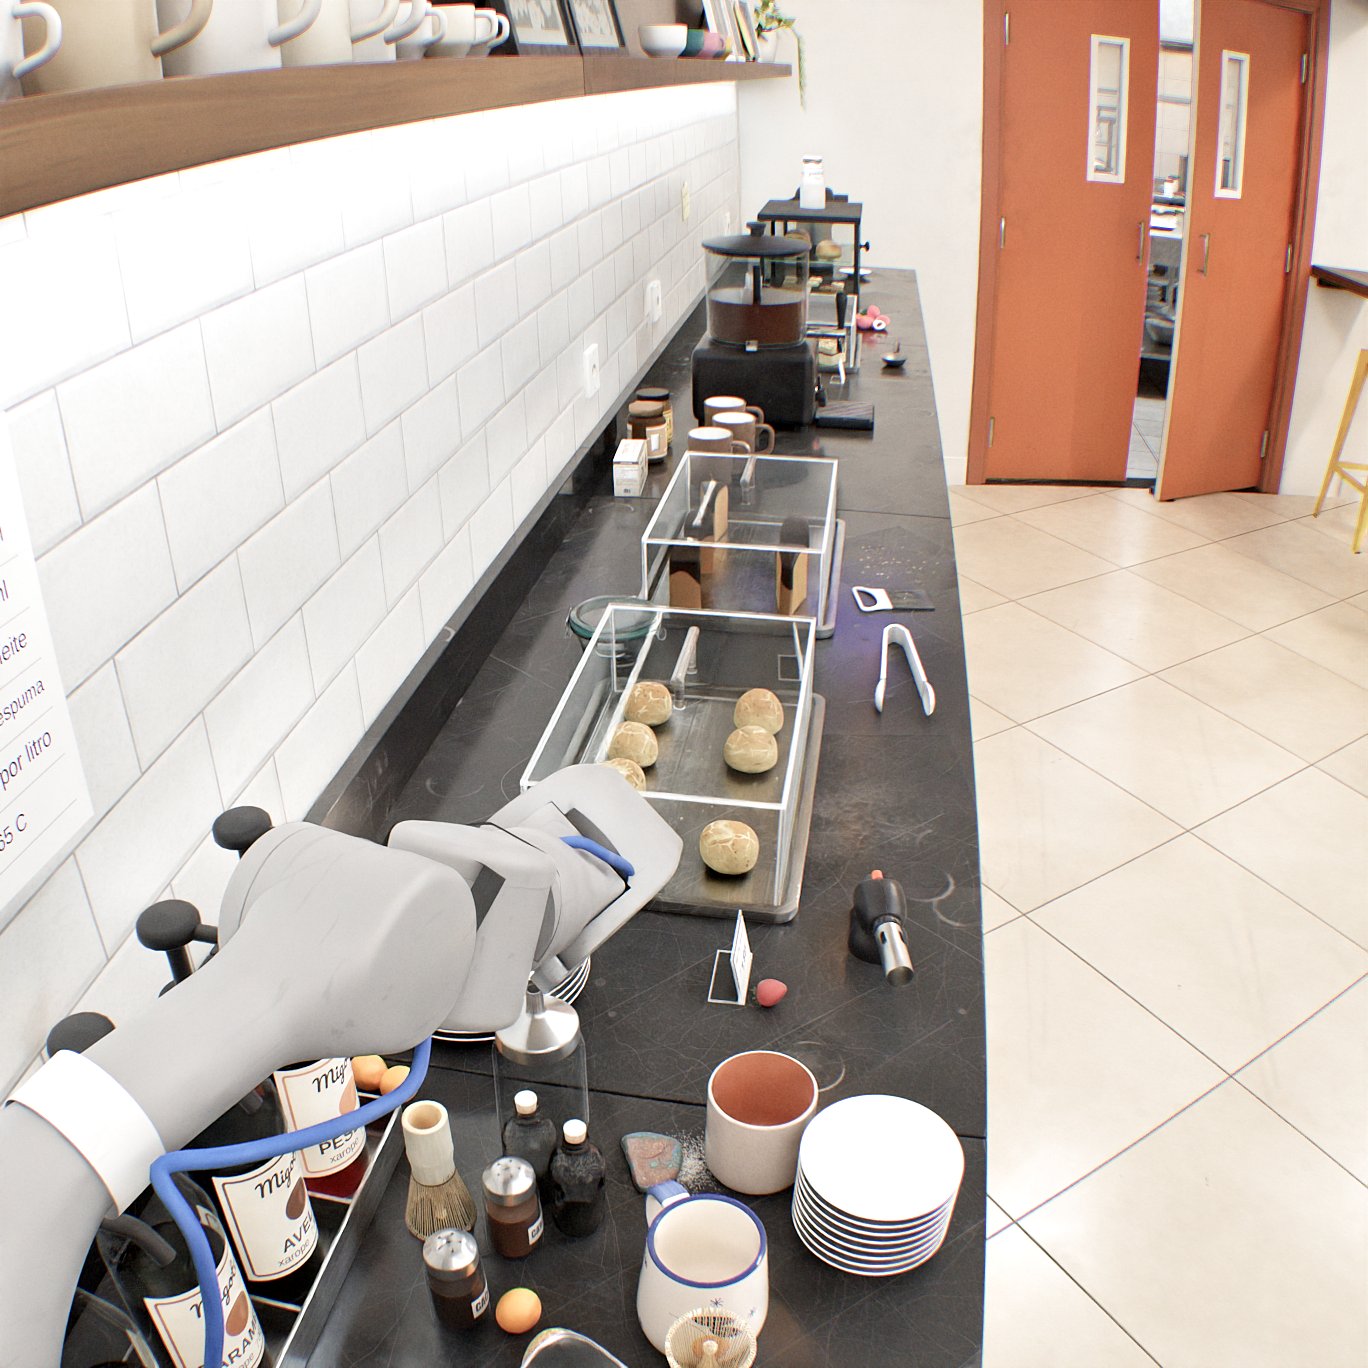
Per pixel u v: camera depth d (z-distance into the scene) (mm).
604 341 2267
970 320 4449
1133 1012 2285
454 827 490
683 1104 987
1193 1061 2155
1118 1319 1723
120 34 548
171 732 957
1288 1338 1632
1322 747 3032
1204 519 4474
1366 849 2639
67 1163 315
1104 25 3765
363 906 396
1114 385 4582
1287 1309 1676
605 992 1106
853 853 1249
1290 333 4324
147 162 488
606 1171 936
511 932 473
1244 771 2960
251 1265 809
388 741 1347
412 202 1291
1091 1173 1975
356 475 1244
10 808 764
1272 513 4536
